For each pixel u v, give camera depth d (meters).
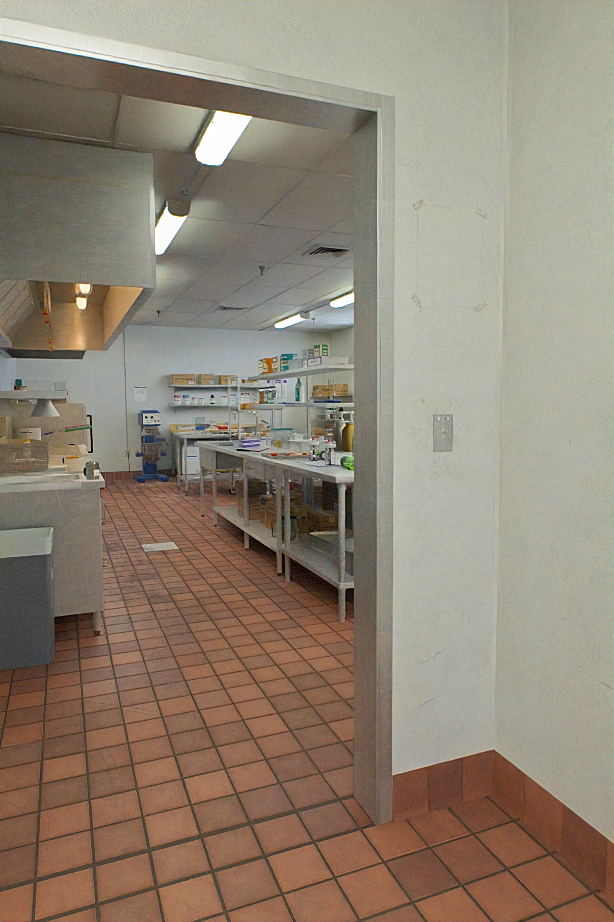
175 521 7.054
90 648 3.344
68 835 1.884
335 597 4.203
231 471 7.075
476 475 1.952
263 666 3.096
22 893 1.657
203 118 3.193
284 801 2.035
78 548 3.430
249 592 4.332
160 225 4.792
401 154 1.767
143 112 3.123
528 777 1.910
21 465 3.916
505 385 1.940
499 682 2.025
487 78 1.852
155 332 11.269
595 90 1.579
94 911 1.596
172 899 1.634
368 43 1.703
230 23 1.562
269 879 1.700
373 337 1.802
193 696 2.783
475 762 2.036
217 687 2.868
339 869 1.735
